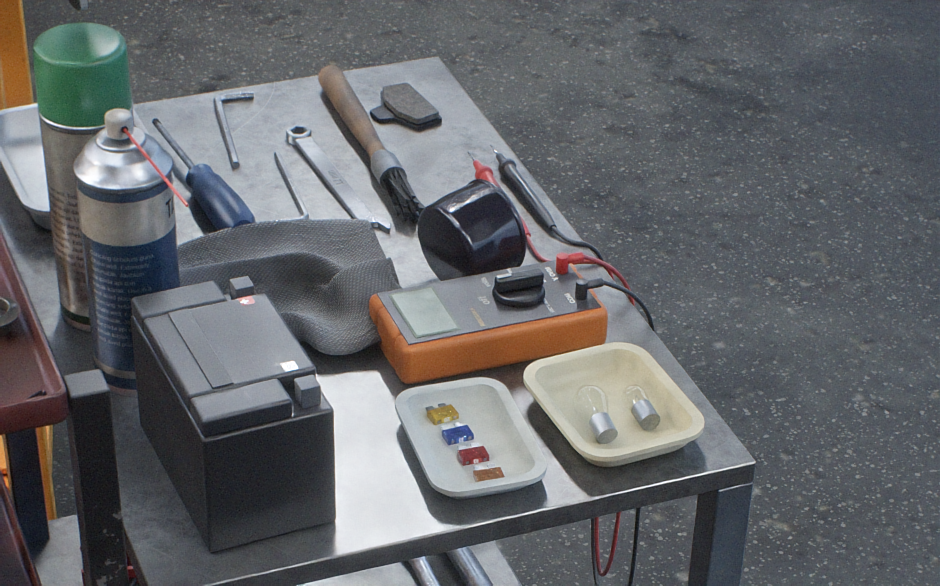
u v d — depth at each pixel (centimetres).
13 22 235.6
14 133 180.2
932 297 287.0
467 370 156.4
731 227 299.3
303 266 164.1
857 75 334.1
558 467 148.9
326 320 159.9
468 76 331.0
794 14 349.5
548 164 311.3
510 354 156.9
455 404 153.3
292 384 139.2
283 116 185.4
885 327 281.3
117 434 150.6
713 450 150.8
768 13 349.6
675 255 293.5
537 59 335.7
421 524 143.9
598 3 350.9
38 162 178.0
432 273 167.2
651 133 318.8
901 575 243.5
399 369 155.0
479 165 177.7
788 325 281.2
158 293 145.2
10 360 132.9
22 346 134.1
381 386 155.7
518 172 177.0
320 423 138.3
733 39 342.3
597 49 338.7
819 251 295.1
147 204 145.0
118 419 152.0
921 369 274.3
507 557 244.3
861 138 319.1
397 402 151.5
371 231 170.3
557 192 305.4
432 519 144.3
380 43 338.6
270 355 140.0
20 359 133.0
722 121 322.1
